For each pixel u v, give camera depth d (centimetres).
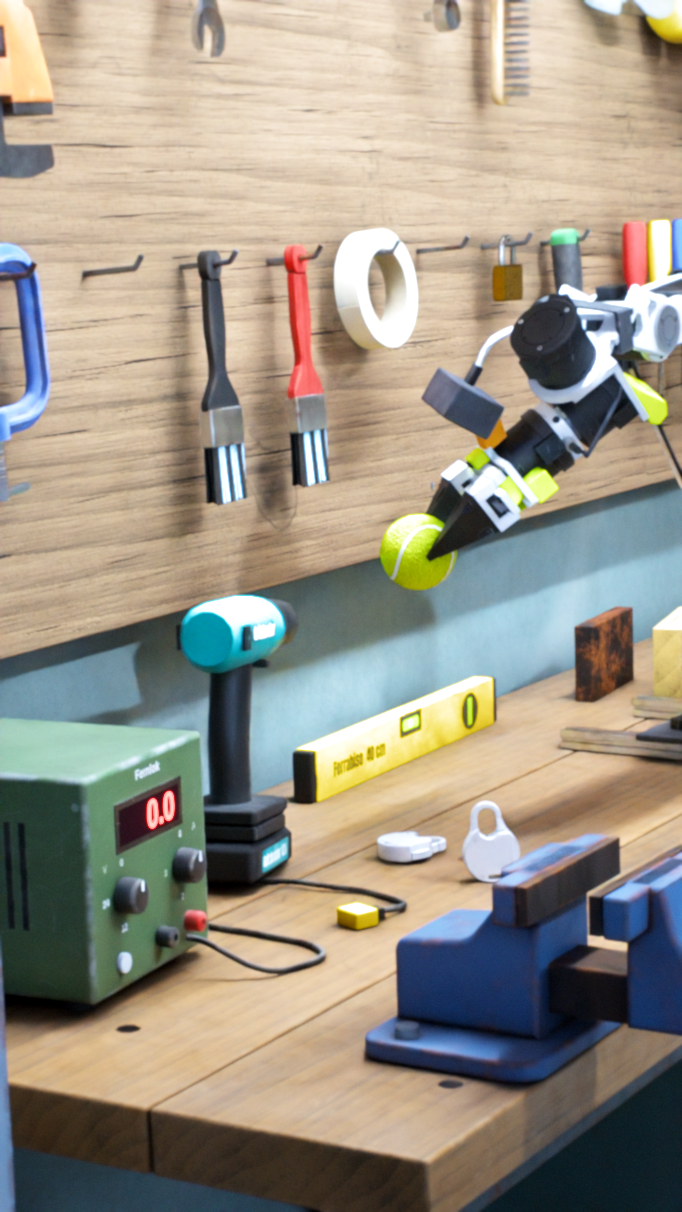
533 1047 161.0
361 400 246.5
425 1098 156.5
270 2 228.8
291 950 188.6
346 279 236.6
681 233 303.1
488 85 265.5
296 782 234.2
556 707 274.9
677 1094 231.9
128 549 214.5
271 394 232.5
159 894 180.9
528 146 274.1
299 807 233.0
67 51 203.6
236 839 203.8
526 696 281.5
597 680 277.5
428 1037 163.6
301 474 229.3
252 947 189.6
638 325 215.6
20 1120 161.9
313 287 237.8
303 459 229.5
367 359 247.1
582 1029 164.2
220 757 205.8
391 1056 162.7
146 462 216.1
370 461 248.7
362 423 246.9
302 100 234.3
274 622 210.0
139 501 215.5
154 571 218.0
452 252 260.7
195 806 185.4
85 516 209.1
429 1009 166.0
